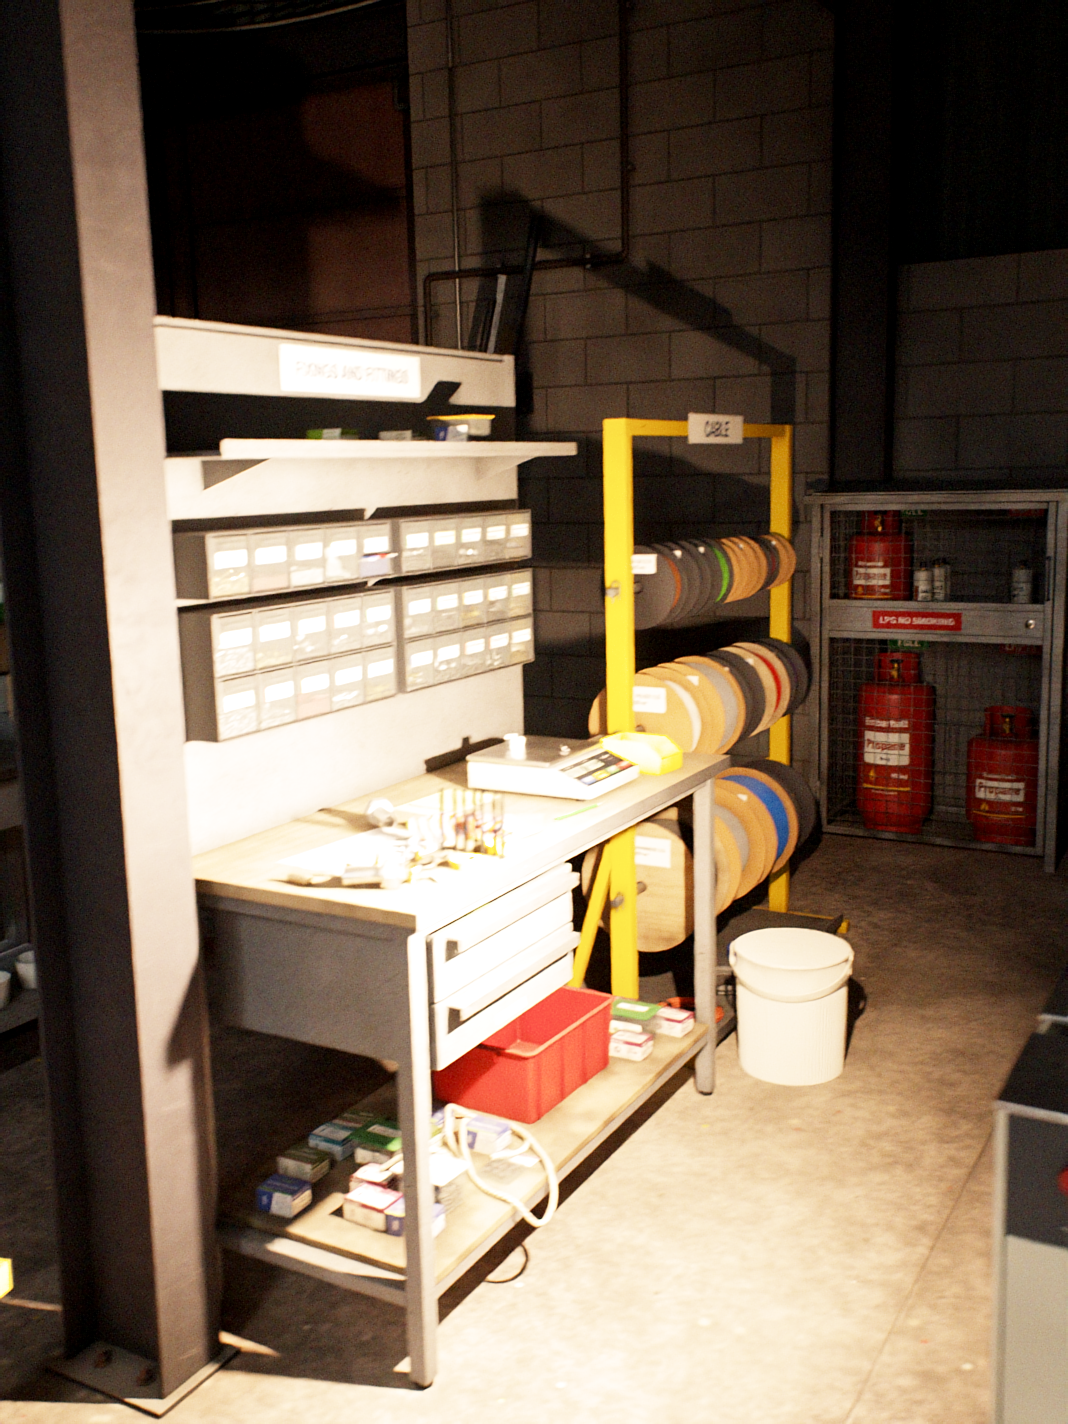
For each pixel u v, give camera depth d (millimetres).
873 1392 2489
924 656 6265
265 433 2831
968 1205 3096
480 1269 2891
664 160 6511
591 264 6716
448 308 7206
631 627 3730
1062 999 2162
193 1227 2533
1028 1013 4146
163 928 2418
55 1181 2558
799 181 6217
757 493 6534
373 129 7651
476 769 3184
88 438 2327
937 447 6097
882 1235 2983
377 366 3141
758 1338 2645
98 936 2505
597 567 7009
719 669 4154
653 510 6810
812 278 6254
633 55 6508
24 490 2401
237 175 8153
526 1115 3079
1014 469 5954
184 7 7896
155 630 2358
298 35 7527
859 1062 3834
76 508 2366
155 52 8218
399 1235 2647
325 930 2545
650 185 6563
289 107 7900
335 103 7745
